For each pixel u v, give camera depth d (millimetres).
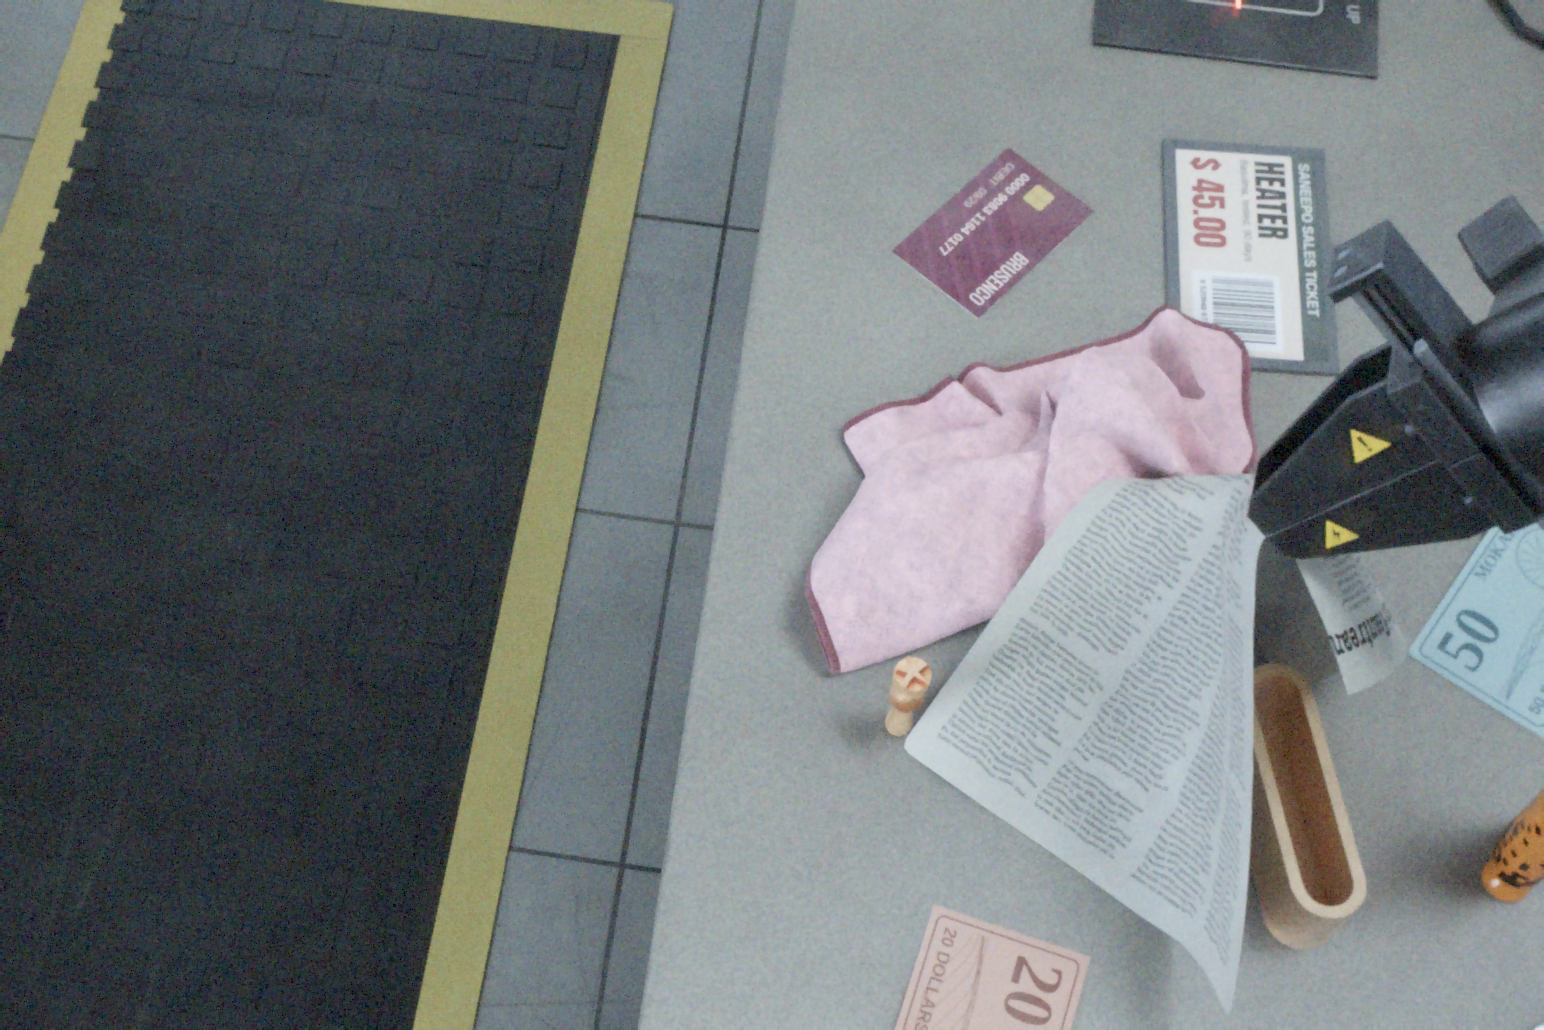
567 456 2084
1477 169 1089
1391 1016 906
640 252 2186
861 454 1015
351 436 2096
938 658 979
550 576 2030
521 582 2027
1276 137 1099
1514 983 911
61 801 1938
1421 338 740
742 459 1023
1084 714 955
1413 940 920
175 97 2273
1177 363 1021
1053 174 1091
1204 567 954
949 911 928
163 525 2057
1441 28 1128
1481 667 972
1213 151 1093
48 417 2108
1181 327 1031
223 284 2172
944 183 1089
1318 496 776
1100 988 913
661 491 2070
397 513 2058
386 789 1941
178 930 1886
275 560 2038
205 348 2140
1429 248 1069
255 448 2090
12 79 2289
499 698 1978
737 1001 913
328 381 2122
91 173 2232
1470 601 985
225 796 1938
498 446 2088
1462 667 973
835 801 950
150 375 2128
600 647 2001
